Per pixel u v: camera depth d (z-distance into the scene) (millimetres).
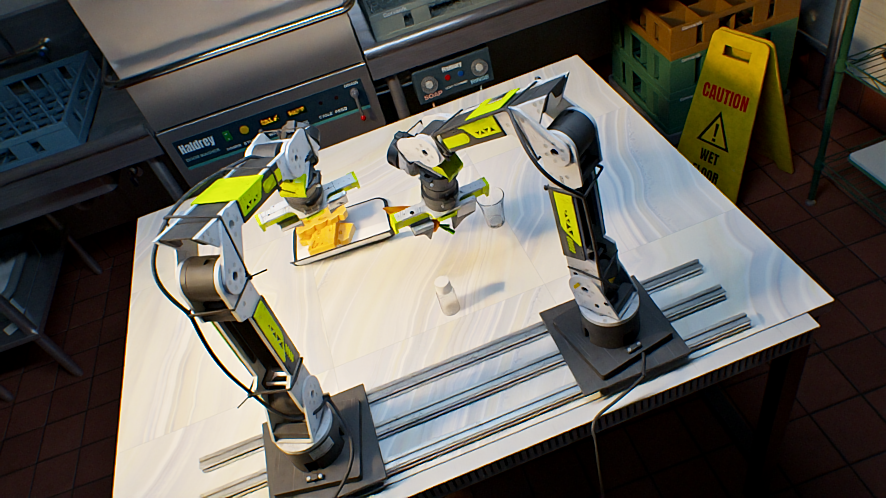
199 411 1197
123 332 2627
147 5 1685
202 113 1915
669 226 1260
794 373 1221
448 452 1029
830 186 2342
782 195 2364
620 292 1011
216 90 1881
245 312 816
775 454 1455
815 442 1728
